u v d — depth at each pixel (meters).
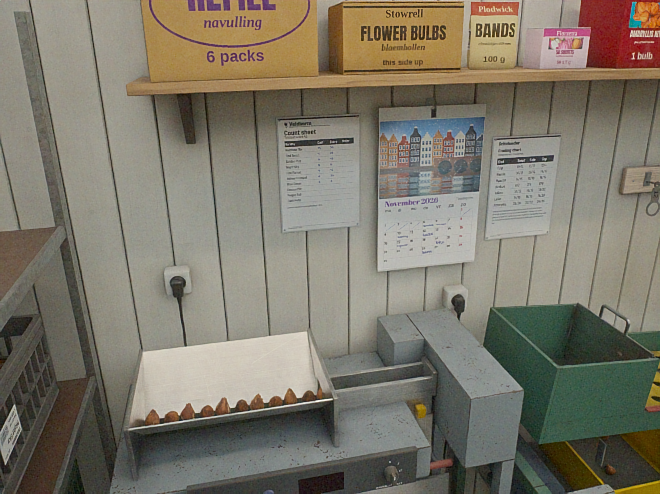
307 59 1.078
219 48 1.027
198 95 1.277
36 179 1.258
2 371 0.994
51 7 1.147
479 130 1.436
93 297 1.387
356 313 1.579
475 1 1.346
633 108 1.552
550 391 1.275
